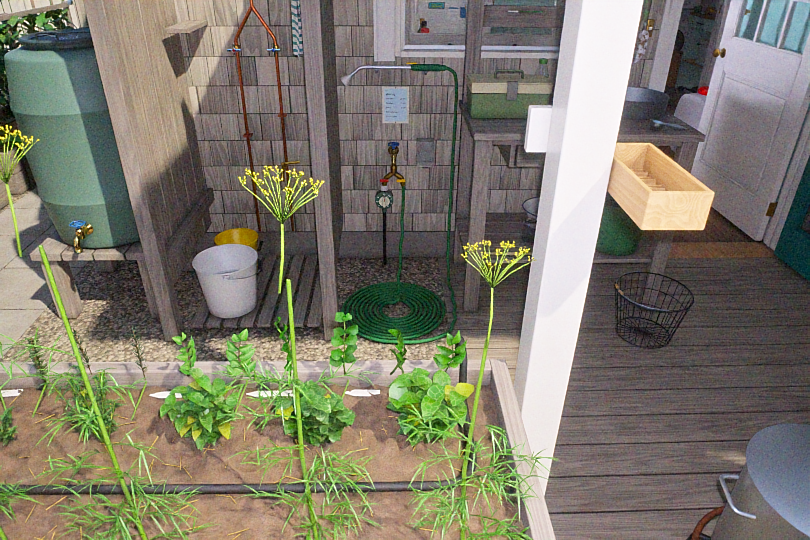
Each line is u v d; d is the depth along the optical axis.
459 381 1.148
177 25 2.394
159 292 2.383
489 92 2.403
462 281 2.982
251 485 0.950
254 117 2.795
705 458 1.961
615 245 2.620
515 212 3.091
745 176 3.478
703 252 3.273
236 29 2.589
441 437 1.017
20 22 4.449
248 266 2.509
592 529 1.720
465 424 1.079
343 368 1.180
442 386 0.984
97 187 2.329
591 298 2.849
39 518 0.906
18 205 3.789
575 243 1.014
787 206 3.182
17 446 1.037
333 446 1.047
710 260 3.203
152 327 2.611
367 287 2.896
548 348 1.133
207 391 0.986
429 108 2.796
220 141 2.851
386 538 0.890
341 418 0.996
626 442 2.026
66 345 2.486
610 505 1.795
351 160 2.920
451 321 2.667
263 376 0.681
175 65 2.520
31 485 0.942
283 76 2.701
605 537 1.696
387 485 0.955
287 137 2.851
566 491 1.842
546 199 1.018
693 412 2.156
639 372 2.359
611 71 0.865
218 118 2.793
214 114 2.782
